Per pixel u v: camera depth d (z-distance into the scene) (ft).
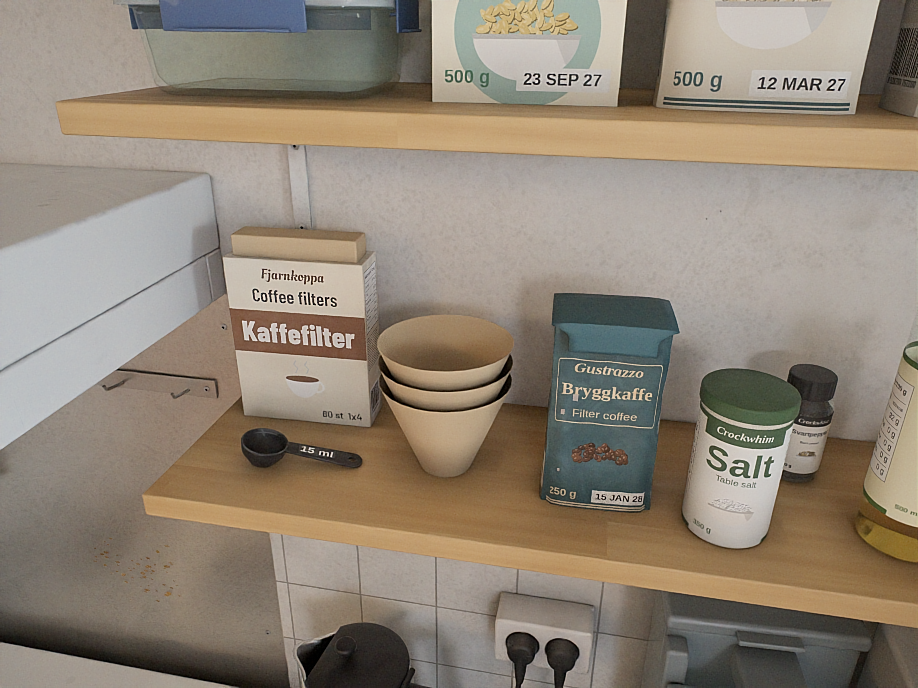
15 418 1.609
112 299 1.898
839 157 1.272
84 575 3.275
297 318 2.179
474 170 2.161
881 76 1.848
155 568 3.158
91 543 3.174
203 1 1.492
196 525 2.996
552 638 2.643
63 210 1.845
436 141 1.404
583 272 2.225
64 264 1.715
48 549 3.250
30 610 3.463
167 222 2.109
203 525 2.988
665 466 2.117
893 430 1.683
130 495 3.001
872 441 2.265
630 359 1.737
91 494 3.045
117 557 3.178
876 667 2.344
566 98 1.534
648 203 2.098
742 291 2.150
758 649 2.226
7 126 2.417
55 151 2.420
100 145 2.377
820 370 1.982
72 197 1.979
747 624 2.220
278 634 3.176
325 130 1.439
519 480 2.047
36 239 1.625
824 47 1.382
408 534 1.837
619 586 2.670
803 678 2.132
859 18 1.353
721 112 1.446
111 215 1.864
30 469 3.057
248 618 3.172
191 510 1.957
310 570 2.958
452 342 2.125
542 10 1.471
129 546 3.133
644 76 1.960
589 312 1.750
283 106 1.476
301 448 2.094
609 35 1.470
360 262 2.097
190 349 2.625
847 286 2.083
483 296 2.326
